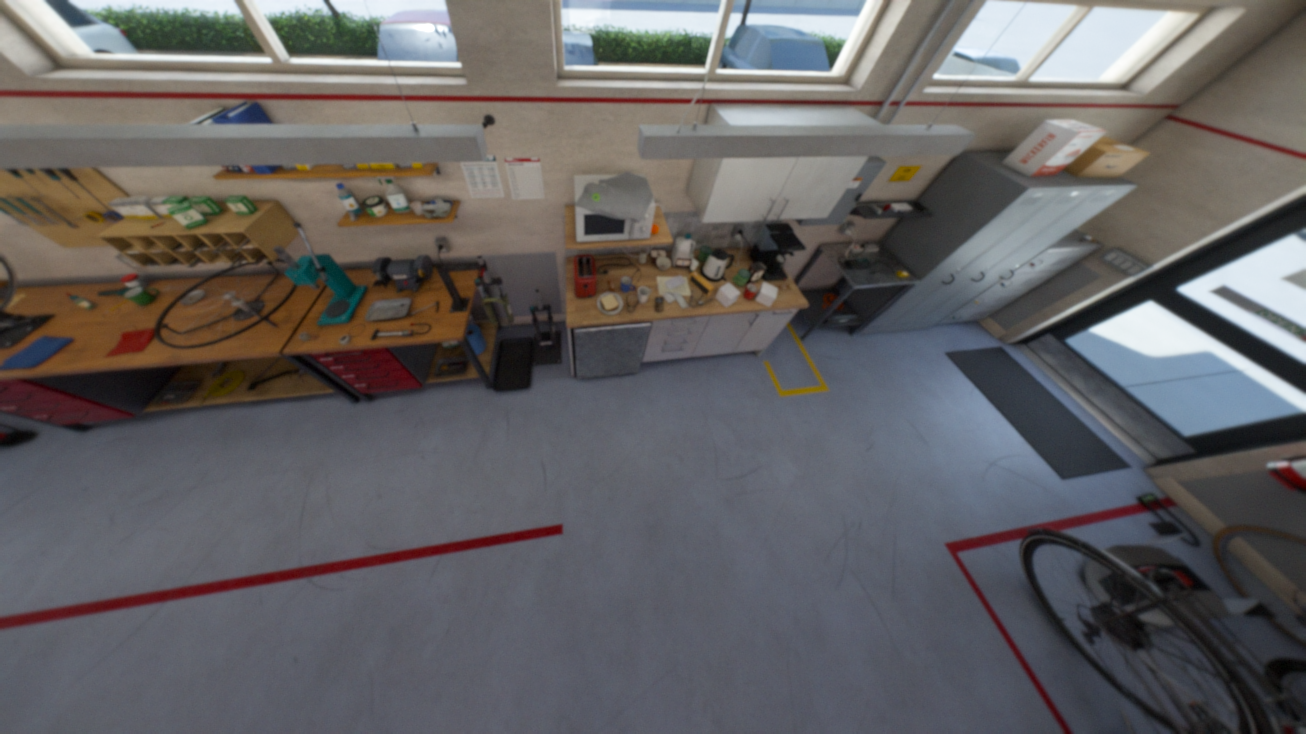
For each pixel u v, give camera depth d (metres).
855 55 1.776
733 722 1.505
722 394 2.623
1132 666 1.488
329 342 1.832
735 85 1.741
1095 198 2.032
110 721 1.418
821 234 2.666
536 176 1.919
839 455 2.346
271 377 2.349
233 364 2.418
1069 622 1.800
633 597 1.776
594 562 1.868
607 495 2.099
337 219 1.952
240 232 1.700
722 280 2.350
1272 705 1.182
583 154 1.857
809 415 2.540
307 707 1.471
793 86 1.789
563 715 1.493
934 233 2.388
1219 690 1.655
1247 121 1.968
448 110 1.589
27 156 0.750
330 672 1.543
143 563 1.766
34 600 1.652
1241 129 1.986
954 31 1.637
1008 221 2.086
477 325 2.776
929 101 1.906
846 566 1.916
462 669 1.571
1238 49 1.929
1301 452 1.859
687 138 0.941
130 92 1.369
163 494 1.980
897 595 1.840
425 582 1.774
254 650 1.577
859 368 2.860
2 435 2.090
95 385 1.954
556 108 1.651
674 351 2.470
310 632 1.627
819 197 1.907
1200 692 1.646
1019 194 1.924
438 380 2.419
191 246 1.651
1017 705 1.585
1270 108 1.901
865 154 1.069
